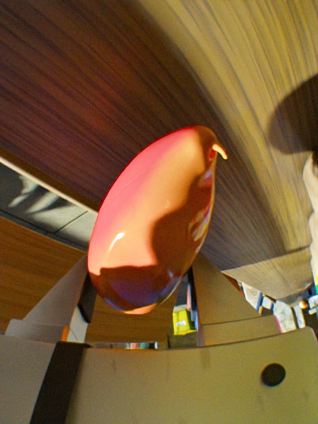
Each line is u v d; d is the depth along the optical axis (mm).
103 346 3498
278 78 99
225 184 167
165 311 294
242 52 87
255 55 89
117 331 228
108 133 115
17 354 54
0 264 138
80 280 106
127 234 76
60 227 1565
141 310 100
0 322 133
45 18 61
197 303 91
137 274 84
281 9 68
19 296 148
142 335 260
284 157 151
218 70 95
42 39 68
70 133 110
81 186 144
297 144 142
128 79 93
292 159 154
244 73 97
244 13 71
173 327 5083
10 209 1304
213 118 118
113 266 85
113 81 92
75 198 189
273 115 120
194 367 52
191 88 102
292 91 106
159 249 76
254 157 147
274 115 120
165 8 68
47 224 1509
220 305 89
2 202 1235
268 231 248
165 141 71
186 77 96
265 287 510
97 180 142
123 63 86
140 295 91
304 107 116
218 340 73
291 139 137
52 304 93
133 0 63
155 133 121
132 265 82
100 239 85
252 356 53
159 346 4663
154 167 70
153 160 71
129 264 82
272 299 939
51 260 172
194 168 69
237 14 71
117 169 138
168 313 300
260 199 191
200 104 110
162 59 87
